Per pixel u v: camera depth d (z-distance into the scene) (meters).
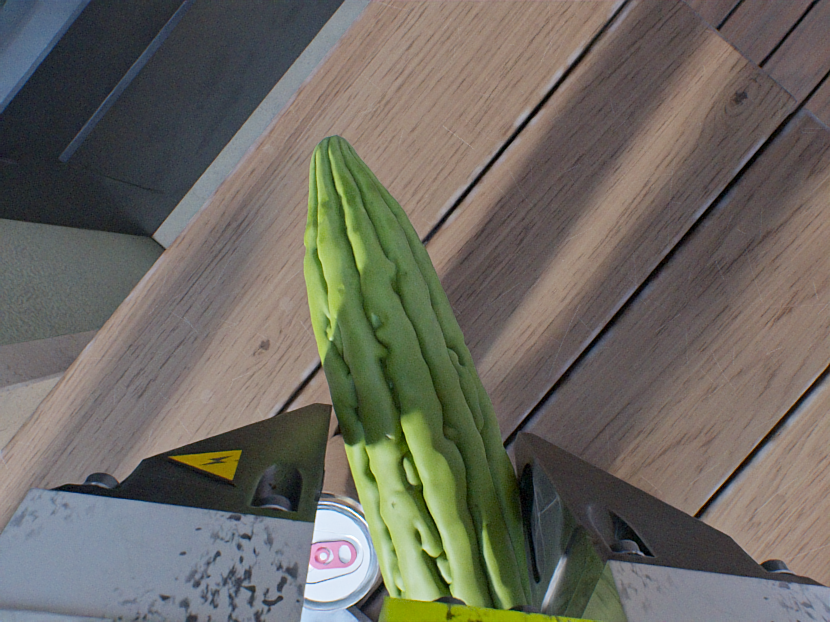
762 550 0.474
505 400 0.473
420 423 0.153
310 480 0.127
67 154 0.925
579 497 0.141
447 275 0.470
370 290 0.160
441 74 0.463
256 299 0.474
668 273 0.467
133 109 0.977
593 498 0.142
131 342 0.477
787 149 0.461
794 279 0.465
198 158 1.311
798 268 0.465
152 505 0.105
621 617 0.106
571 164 0.464
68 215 1.053
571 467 0.158
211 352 0.476
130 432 0.480
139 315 0.476
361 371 0.157
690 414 0.471
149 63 0.928
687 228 0.466
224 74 1.135
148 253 1.287
